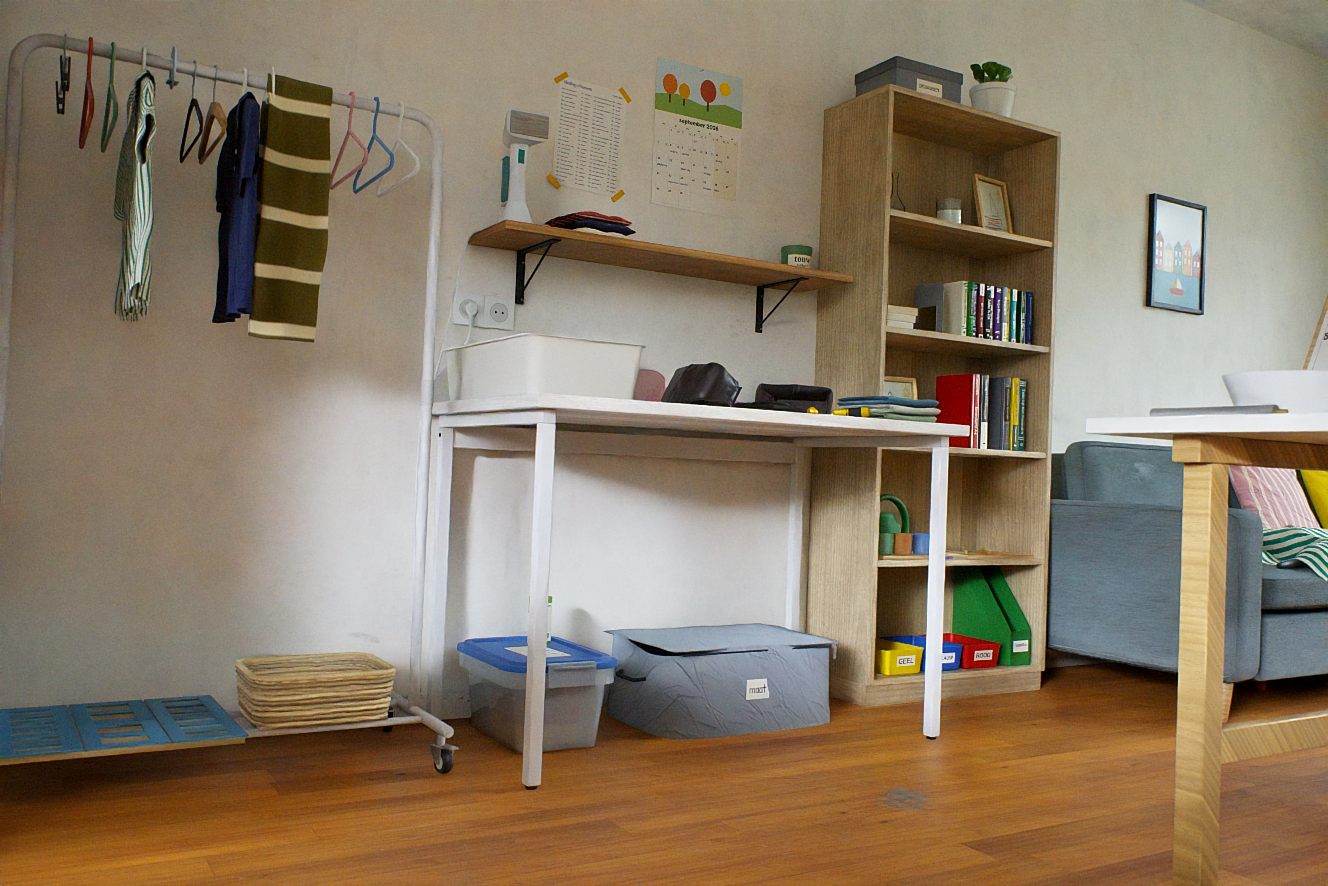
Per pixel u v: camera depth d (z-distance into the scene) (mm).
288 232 2345
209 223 2546
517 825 2020
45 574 2376
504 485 2920
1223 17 4554
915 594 3658
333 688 2300
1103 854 1986
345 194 2706
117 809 2022
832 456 3359
